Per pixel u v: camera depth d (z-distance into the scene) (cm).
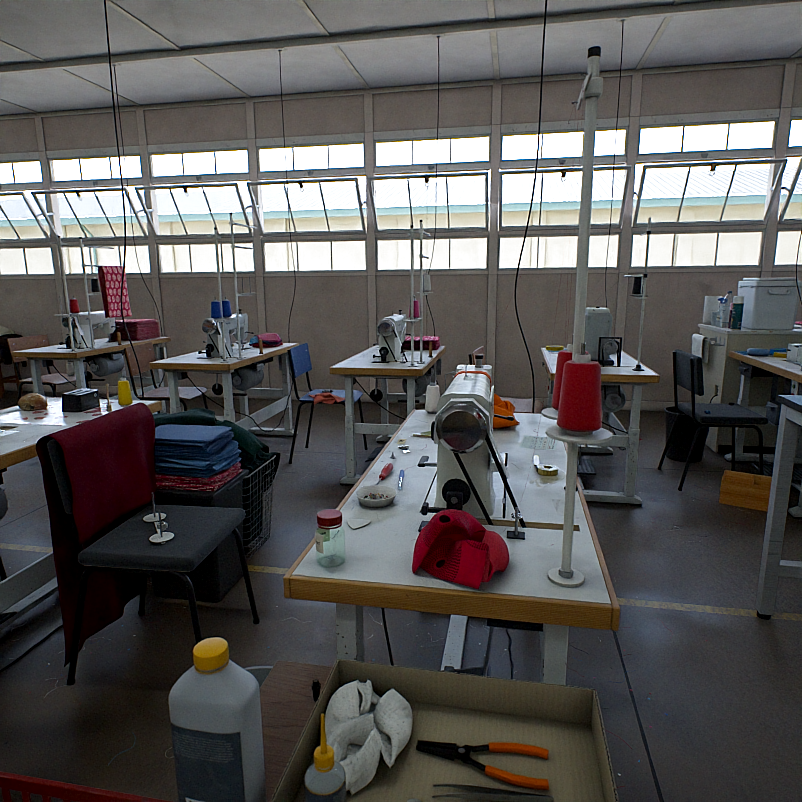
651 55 470.6
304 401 396.8
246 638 207.7
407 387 342.1
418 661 194.4
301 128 565.6
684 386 357.5
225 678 63.0
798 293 397.6
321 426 508.2
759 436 337.5
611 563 259.8
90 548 177.3
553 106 520.0
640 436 466.9
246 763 63.6
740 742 159.3
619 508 321.6
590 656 196.1
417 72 504.3
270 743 80.7
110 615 204.4
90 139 608.8
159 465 222.8
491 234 550.7
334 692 87.2
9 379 653.1
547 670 103.1
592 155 84.0
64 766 153.5
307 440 441.8
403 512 127.1
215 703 61.8
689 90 497.7
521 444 178.2
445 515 99.8
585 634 208.3
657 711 171.0
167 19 398.0
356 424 354.9
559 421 85.7
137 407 208.3
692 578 246.2
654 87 502.1
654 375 301.9
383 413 451.1
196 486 220.3
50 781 115.5
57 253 641.3
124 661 195.8
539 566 102.7
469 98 531.7
